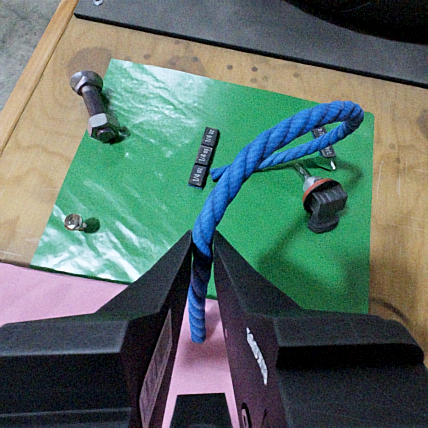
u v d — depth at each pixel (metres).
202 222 0.110
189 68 0.266
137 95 0.252
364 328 0.050
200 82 0.260
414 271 0.216
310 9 0.288
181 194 0.225
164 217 0.219
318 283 0.209
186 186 0.227
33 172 0.227
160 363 0.075
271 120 0.251
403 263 0.218
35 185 0.223
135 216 0.218
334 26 0.282
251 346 0.067
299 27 0.280
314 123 0.113
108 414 0.051
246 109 0.253
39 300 0.179
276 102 0.257
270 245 0.216
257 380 0.064
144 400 0.062
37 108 0.245
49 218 0.214
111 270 0.205
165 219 0.218
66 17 0.278
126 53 0.268
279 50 0.269
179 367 0.178
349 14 0.265
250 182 0.231
